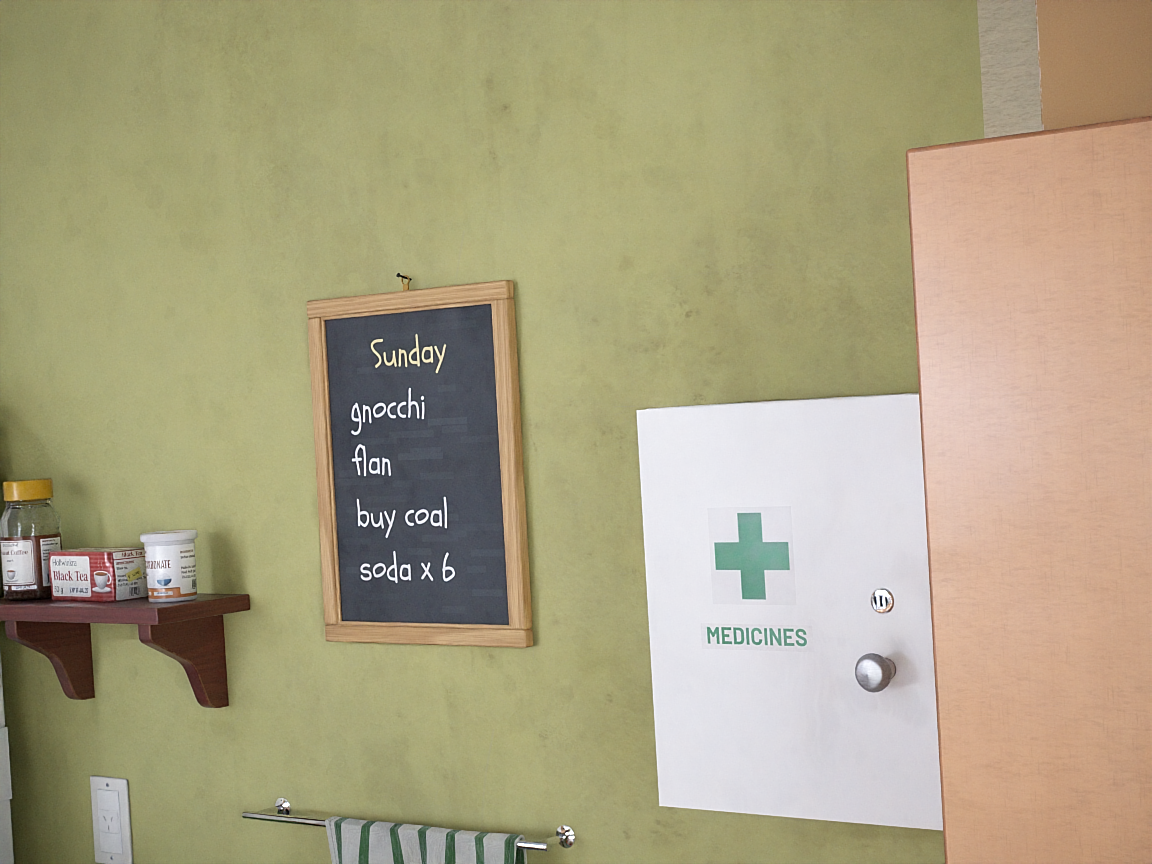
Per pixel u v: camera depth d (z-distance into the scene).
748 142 2.025
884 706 1.788
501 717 2.253
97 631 2.654
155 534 2.421
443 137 2.261
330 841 2.344
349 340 2.346
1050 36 1.463
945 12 1.891
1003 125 1.862
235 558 2.493
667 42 2.077
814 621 1.826
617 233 2.126
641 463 1.931
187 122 2.506
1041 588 1.412
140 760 2.616
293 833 2.457
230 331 2.479
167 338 2.546
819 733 1.829
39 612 2.489
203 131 2.489
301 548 2.425
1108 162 1.368
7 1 2.700
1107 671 1.387
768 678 1.858
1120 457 1.374
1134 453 1.368
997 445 1.427
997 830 1.442
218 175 2.478
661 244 2.094
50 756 2.725
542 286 2.189
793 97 1.992
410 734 2.335
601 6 2.124
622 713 2.153
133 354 2.586
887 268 1.940
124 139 2.576
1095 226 1.376
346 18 2.339
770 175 2.012
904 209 1.926
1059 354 1.396
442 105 2.260
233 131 2.458
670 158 2.082
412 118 2.287
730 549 1.875
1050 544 1.407
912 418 1.758
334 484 2.370
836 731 1.818
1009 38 1.854
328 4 2.355
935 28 1.897
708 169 2.055
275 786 2.471
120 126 2.579
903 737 1.778
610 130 2.125
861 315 1.959
